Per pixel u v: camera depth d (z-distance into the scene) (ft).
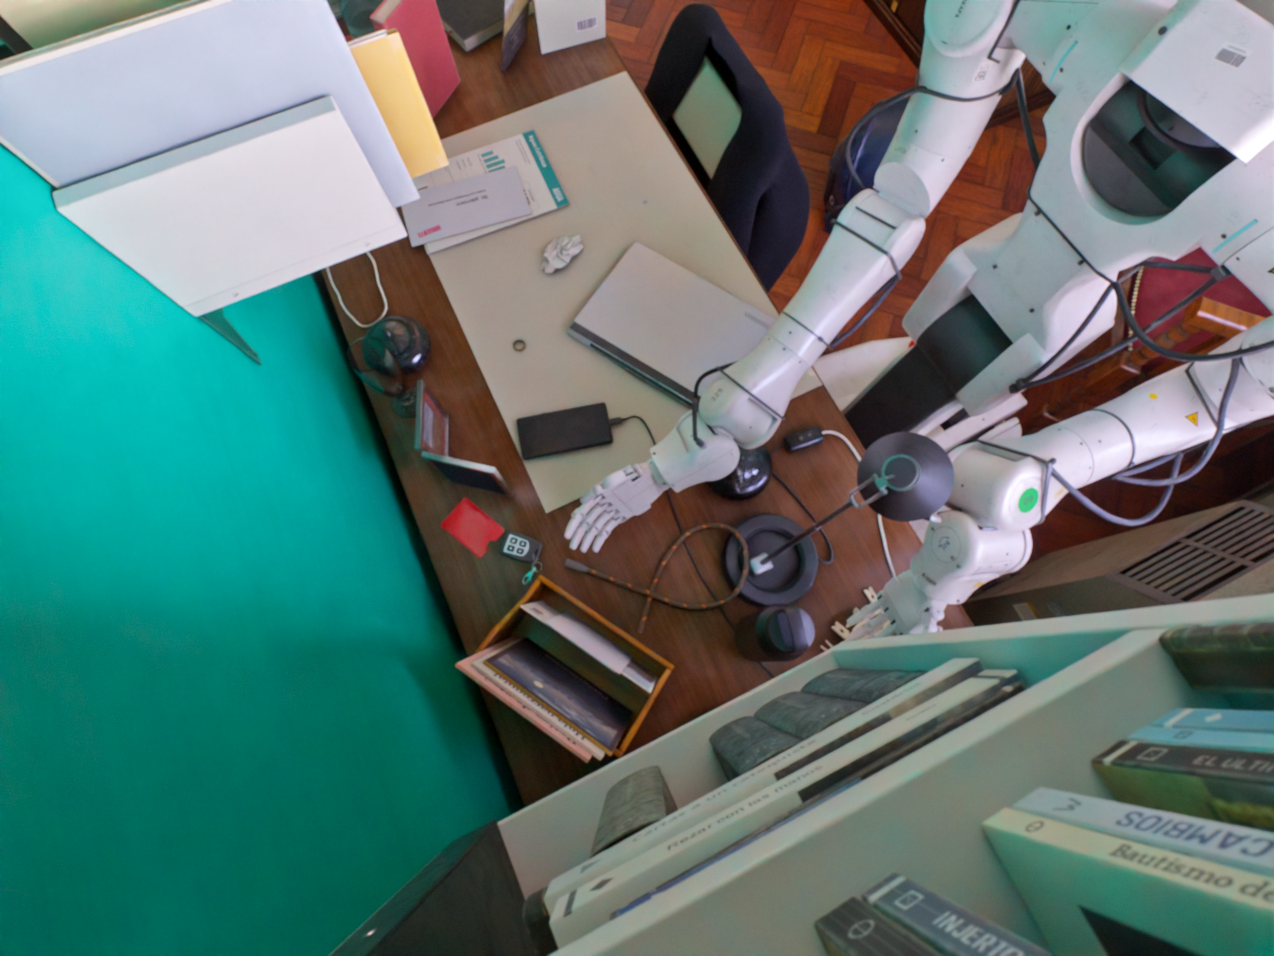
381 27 3.561
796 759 1.072
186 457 1.685
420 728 2.421
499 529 3.403
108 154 1.612
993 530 2.307
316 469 2.572
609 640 3.209
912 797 0.649
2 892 0.817
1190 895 0.422
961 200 6.941
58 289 1.476
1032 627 1.001
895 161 2.549
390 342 3.532
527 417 3.548
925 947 0.493
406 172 2.053
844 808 0.656
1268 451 6.068
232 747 1.358
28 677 0.981
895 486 2.140
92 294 1.599
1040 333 2.628
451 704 2.907
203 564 1.547
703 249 3.925
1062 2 1.895
